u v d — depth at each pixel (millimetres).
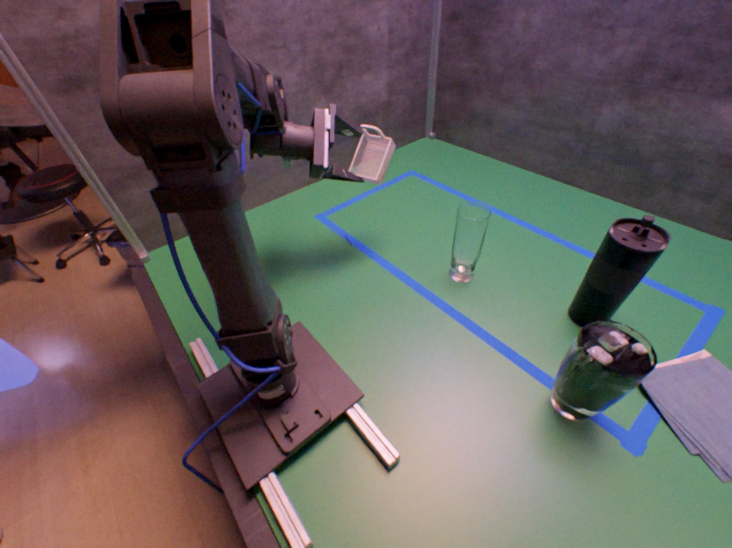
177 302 677
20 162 3250
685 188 735
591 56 753
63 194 1742
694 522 376
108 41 252
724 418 443
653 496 396
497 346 559
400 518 394
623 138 779
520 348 554
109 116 250
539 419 468
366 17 856
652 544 364
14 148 2193
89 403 1341
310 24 779
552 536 374
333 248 777
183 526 1023
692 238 732
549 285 654
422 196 925
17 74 526
